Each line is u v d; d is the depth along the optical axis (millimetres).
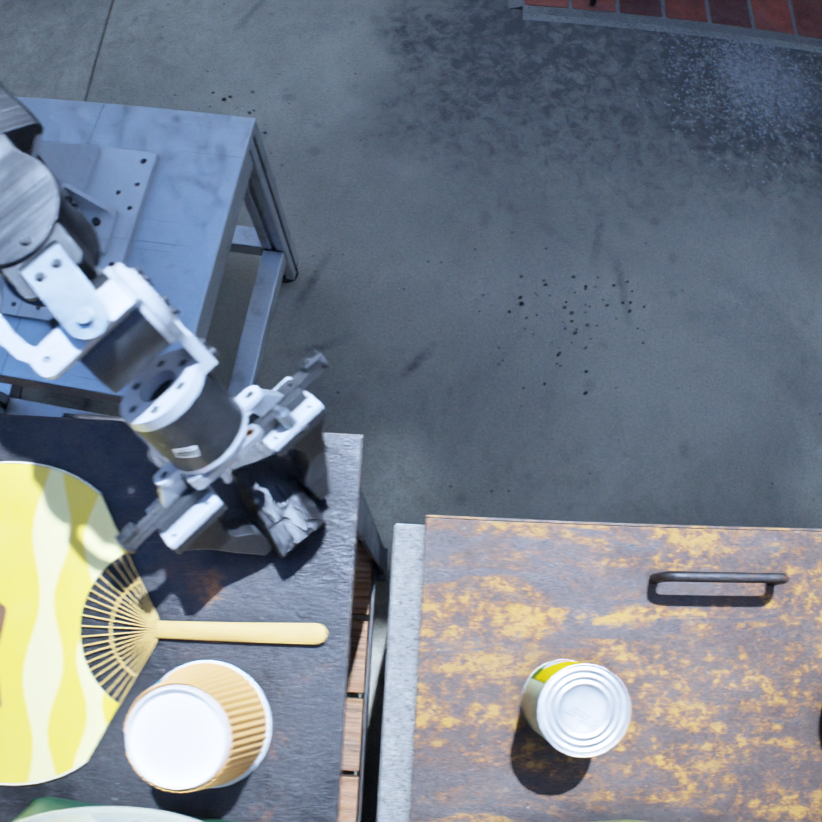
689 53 1650
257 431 504
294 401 526
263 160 1135
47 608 567
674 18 1664
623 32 1663
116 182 1021
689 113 1607
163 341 442
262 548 562
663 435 1424
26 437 604
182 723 478
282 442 518
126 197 1015
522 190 1555
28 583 572
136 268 447
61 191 420
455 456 1415
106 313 405
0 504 588
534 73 1631
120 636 565
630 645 750
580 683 646
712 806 707
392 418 1433
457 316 1484
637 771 718
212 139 1049
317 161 1573
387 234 1529
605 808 709
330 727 549
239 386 1305
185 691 483
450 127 1593
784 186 1563
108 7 1690
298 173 1566
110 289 414
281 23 1668
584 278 1505
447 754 724
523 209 1544
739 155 1581
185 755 473
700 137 1591
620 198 1551
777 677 739
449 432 1427
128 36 1665
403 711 739
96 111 1064
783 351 1467
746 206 1549
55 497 589
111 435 605
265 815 532
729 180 1565
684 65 1641
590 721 639
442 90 1618
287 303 1492
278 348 1468
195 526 505
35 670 555
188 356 482
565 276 1506
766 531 778
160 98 1618
